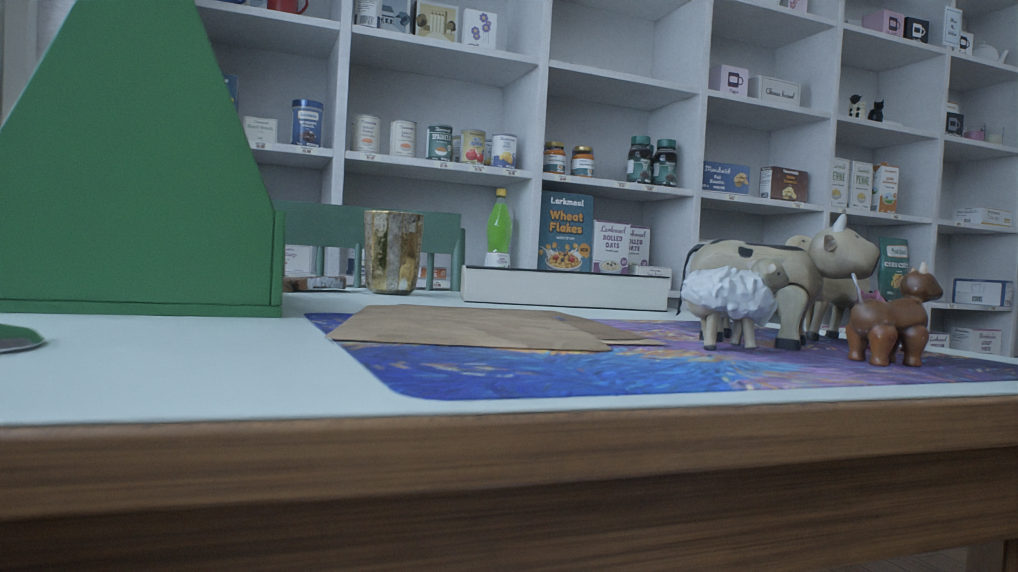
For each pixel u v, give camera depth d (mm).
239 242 443
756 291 390
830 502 322
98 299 411
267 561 227
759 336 521
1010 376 362
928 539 350
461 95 2199
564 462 222
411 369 276
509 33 2214
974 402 297
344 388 233
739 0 2217
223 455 183
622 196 2326
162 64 418
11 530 199
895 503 339
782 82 2367
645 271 2186
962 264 3043
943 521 354
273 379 241
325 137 1995
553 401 232
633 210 2463
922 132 2570
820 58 2445
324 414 196
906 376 338
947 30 2574
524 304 751
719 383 285
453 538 251
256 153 1774
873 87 2870
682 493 289
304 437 190
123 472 174
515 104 2137
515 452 215
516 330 425
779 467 309
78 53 399
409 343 359
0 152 386
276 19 1697
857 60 2732
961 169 3064
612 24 2387
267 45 1919
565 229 2065
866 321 375
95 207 407
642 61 2441
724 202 2318
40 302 398
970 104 3035
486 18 1998
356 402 212
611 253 2137
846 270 422
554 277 759
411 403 215
